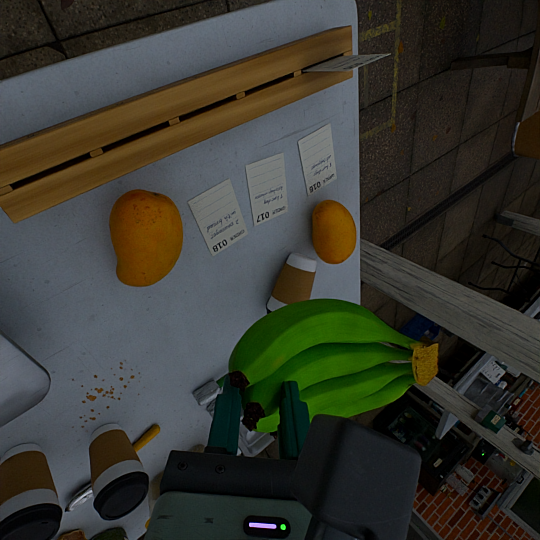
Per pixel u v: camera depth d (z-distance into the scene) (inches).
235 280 18.50
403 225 83.70
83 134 10.08
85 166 10.51
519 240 151.74
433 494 133.97
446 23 58.90
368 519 2.84
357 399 12.67
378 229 77.42
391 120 62.42
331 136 17.59
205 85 11.49
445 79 66.15
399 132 65.50
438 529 128.41
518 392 140.24
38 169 9.82
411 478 3.03
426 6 54.35
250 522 5.01
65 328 13.99
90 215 12.49
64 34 30.45
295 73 13.30
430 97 66.04
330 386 12.26
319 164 18.04
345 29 13.65
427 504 135.30
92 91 10.73
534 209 143.09
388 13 50.58
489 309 31.97
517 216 112.49
